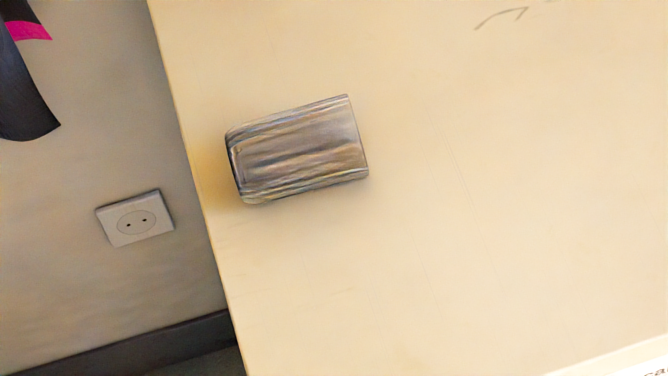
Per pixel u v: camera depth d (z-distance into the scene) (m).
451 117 1.130
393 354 1.020
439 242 1.067
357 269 1.064
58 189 1.667
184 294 1.929
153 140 1.644
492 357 1.008
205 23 1.220
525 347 1.009
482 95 1.138
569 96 1.126
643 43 1.145
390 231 1.079
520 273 1.043
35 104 1.370
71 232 1.743
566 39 1.158
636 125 1.102
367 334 1.032
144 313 1.940
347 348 1.028
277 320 1.049
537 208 1.072
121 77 1.540
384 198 1.096
